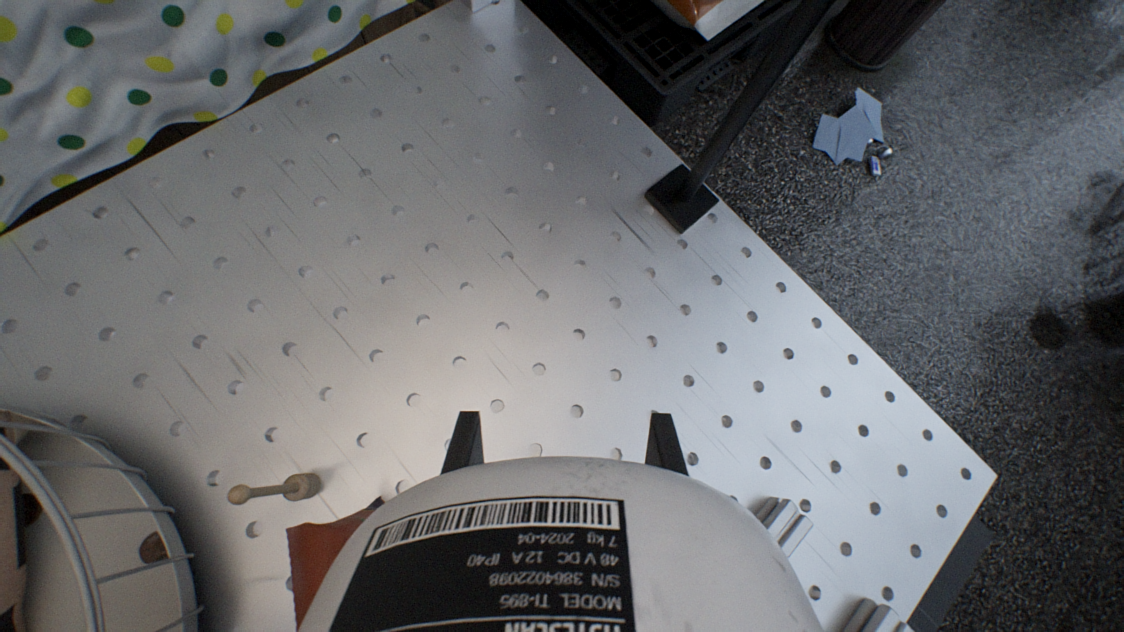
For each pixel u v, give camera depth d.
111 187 0.428
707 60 1.350
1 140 0.364
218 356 0.401
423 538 0.058
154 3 0.357
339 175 0.465
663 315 0.474
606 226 0.494
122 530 0.352
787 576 0.063
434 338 0.433
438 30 0.533
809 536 0.433
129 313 0.400
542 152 0.508
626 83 1.364
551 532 0.056
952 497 0.465
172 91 0.421
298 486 0.358
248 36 0.441
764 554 0.063
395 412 0.410
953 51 1.730
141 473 0.344
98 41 0.365
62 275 0.400
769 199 1.408
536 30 0.555
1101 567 1.230
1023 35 1.822
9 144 0.369
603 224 0.494
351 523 0.256
